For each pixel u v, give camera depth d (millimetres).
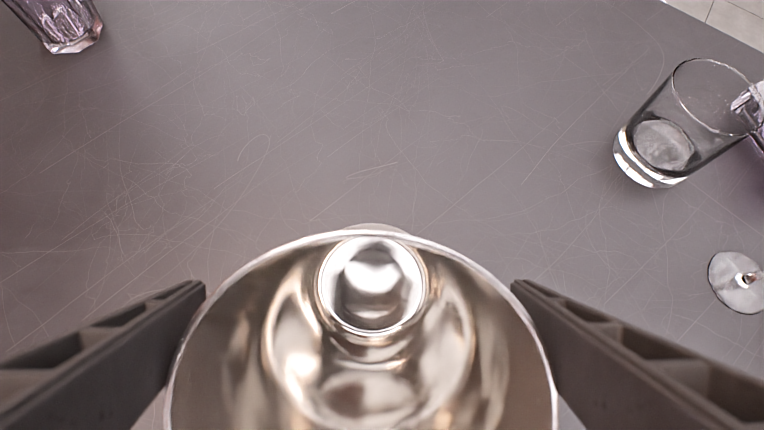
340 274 182
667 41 500
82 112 400
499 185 399
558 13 505
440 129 421
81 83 414
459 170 403
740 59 498
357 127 415
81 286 333
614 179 412
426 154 408
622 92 460
